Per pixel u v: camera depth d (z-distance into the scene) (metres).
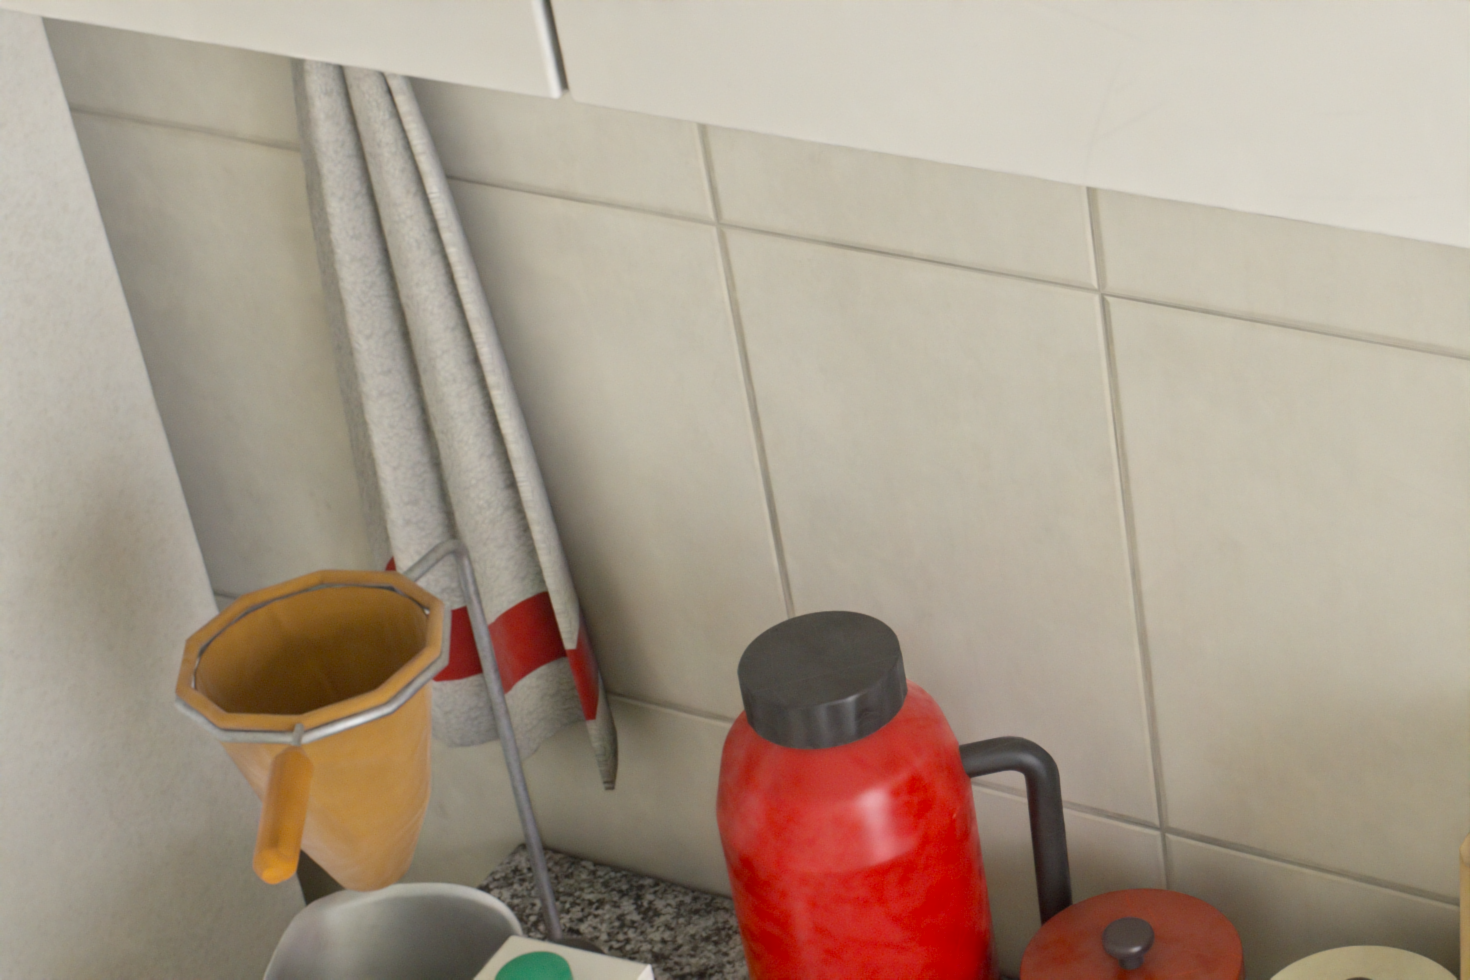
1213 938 1.473
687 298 1.499
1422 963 1.449
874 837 1.408
